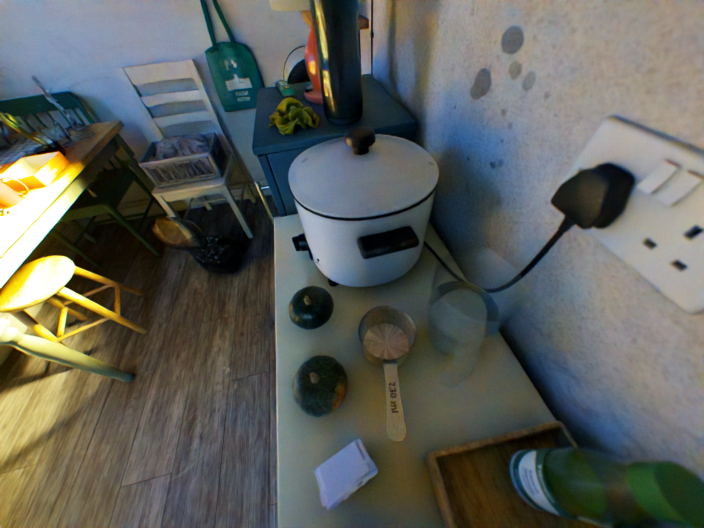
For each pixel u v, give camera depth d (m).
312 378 0.298
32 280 1.062
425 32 0.449
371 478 0.267
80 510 0.917
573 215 0.222
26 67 1.294
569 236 0.262
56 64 1.309
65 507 0.925
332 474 0.243
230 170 1.645
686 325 0.187
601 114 0.212
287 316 0.419
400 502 0.267
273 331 1.329
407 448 0.297
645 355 0.217
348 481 0.236
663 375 0.207
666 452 0.217
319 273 0.473
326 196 0.318
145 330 1.356
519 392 0.327
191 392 1.157
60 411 1.137
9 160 1.153
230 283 1.552
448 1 0.372
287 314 0.421
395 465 0.287
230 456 0.995
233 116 1.663
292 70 1.248
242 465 0.974
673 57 0.165
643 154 0.183
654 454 0.226
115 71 1.378
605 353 0.251
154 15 1.259
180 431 1.059
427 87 0.482
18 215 0.865
